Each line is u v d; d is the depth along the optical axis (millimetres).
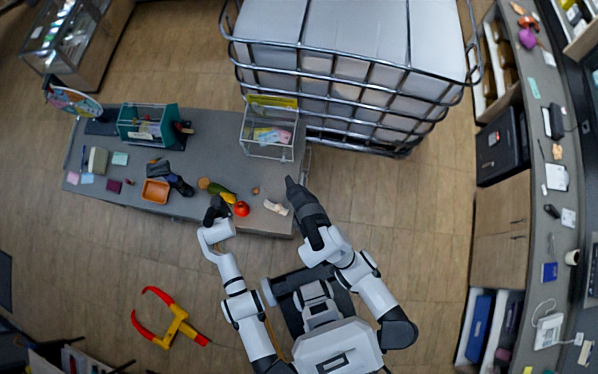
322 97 1668
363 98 1635
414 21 1318
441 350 2057
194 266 2238
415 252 2227
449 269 2190
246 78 1699
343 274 1033
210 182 1436
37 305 2151
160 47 2636
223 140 1475
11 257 2243
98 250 2266
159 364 2076
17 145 2500
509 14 1658
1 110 2623
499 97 1941
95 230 2300
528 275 1335
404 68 1226
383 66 1338
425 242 2239
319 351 885
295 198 963
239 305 979
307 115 1986
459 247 2221
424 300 2150
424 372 2024
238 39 1263
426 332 2096
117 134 1487
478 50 1252
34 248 2268
